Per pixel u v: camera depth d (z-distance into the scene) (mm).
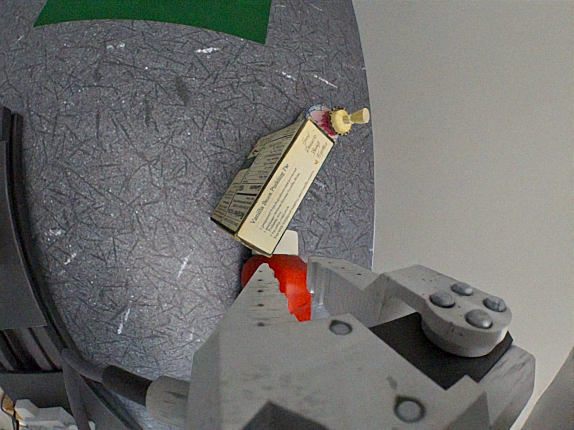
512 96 129
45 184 114
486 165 183
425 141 251
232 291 236
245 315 51
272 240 151
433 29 178
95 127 135
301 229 275
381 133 312
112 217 158
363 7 253
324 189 286
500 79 134
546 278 120
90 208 145
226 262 228
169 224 190
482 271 202
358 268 87
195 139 191
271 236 150
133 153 161
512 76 118
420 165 266
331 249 311
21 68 63
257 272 85
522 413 93
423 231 279
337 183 297
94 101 128
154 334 190
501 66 125
